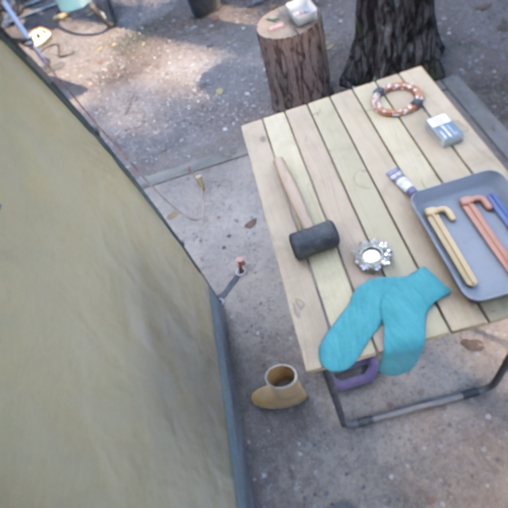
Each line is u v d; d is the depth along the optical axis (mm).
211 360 1326
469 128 1060
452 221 905
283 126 1243
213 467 1055
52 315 580
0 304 494
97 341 684
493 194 914
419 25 2087
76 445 561
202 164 2333
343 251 943
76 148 822
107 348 710
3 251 533
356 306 850
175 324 1105
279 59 2127
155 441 783
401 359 803
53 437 522
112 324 755
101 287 755
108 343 719
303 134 1201
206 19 3351
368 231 957
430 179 998
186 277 1328
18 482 444
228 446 1238
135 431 722
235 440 1309
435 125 1060
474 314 791
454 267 851
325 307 875
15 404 477
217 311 1600
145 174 2420
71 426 562
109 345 721
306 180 1095
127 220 986
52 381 546
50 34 3886
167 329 1027
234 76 2782
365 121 1169
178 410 944
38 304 558
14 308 513
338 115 1230
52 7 4365
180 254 1342
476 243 869
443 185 935
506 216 873
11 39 718
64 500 504
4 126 618
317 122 1216
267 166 1162
